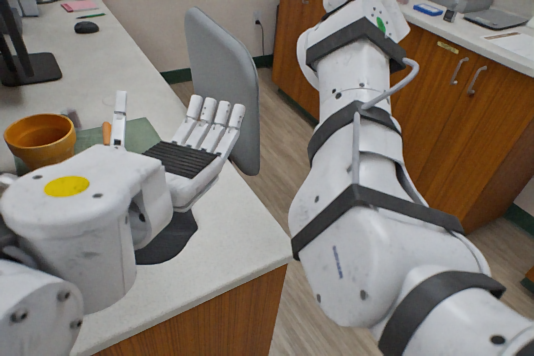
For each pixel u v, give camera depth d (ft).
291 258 2.740
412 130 6.010
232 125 1.493
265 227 2.879
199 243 2.713
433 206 6.098
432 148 5.789
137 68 4.615
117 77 4.406
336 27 1.391
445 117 5.448
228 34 3.258
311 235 1.052
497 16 5.406
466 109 5.144
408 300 0.806
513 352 0.650
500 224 6.631
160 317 2.306
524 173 5.823
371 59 1.303
